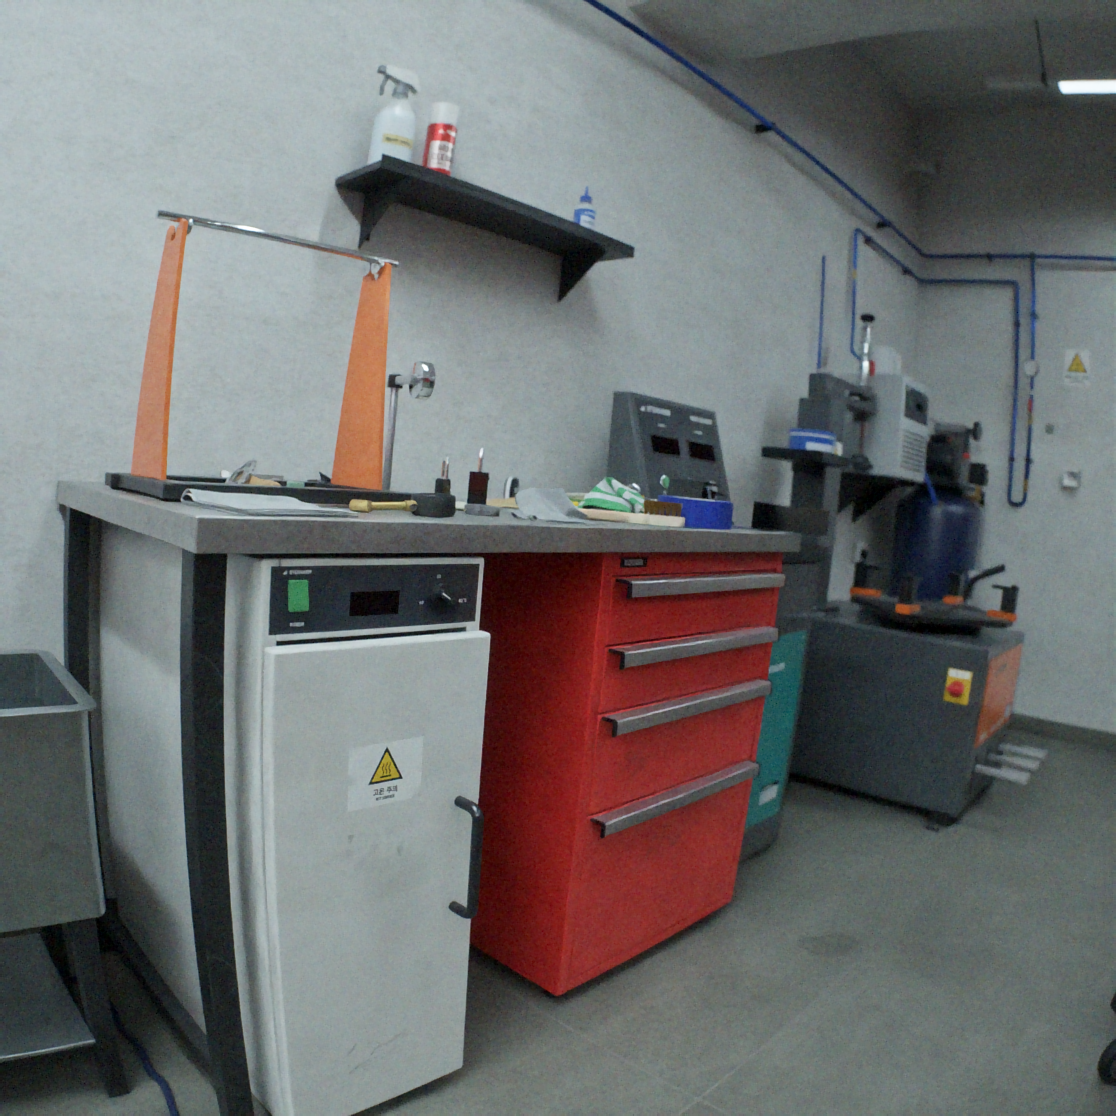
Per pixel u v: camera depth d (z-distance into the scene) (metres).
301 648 0.886
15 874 0.836
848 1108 1.092
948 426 3.542
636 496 1.509
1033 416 3.421
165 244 1.042
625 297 2.253
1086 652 3.301
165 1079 1.009
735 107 2.549
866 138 3.330
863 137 3.306
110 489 1.111
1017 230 3.464
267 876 0.890
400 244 1.710
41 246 1.165
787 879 1.999
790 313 2.922
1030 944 1.587
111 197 1.240
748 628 1.658
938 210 3.752
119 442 1.337
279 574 0.880
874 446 3.139
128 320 1.312
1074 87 2.353
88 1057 1.002
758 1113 1.096
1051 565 3.433
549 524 1.168
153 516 0.886
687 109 2.361
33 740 0.855
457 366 1.871
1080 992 1.351
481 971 1.501
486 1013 1.358
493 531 1.087
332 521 0.912
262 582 0.868
